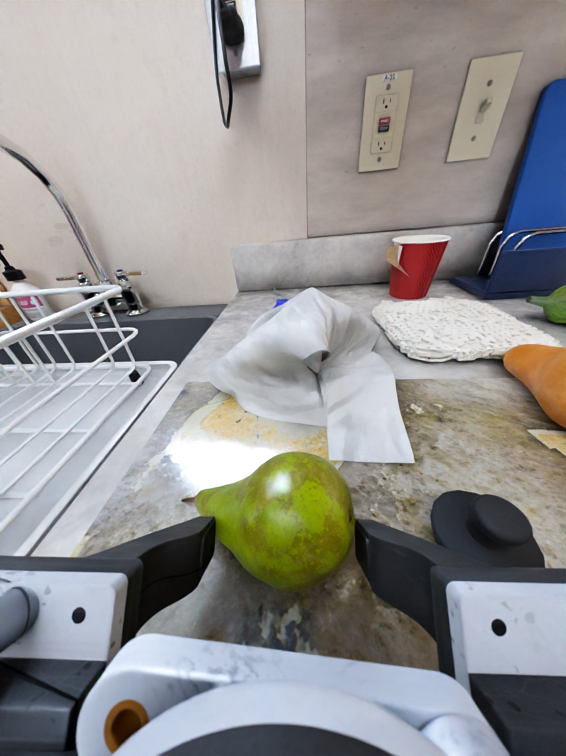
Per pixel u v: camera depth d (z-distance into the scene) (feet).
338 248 1.619
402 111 1.242
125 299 1.832
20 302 1.907
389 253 1.302
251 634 0.343
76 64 1.273
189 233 1.709
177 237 1.731
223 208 1.600
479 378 0.766
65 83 1.318
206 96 1.300
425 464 0.537
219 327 1.307
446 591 0.165
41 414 0.923
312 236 1.629
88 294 1.837
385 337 1.054
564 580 0.169
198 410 0.752
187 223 1.672
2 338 0.492
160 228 1.706
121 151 1.471
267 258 1.696
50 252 1.876
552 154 1.230
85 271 1.942
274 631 0.344
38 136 1.463
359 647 0.325
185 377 0.923
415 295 1.386
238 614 0.362
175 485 0.546
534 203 1.317
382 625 0.340
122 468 0.601
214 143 1.411
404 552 0.285
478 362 0.844
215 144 1.413
